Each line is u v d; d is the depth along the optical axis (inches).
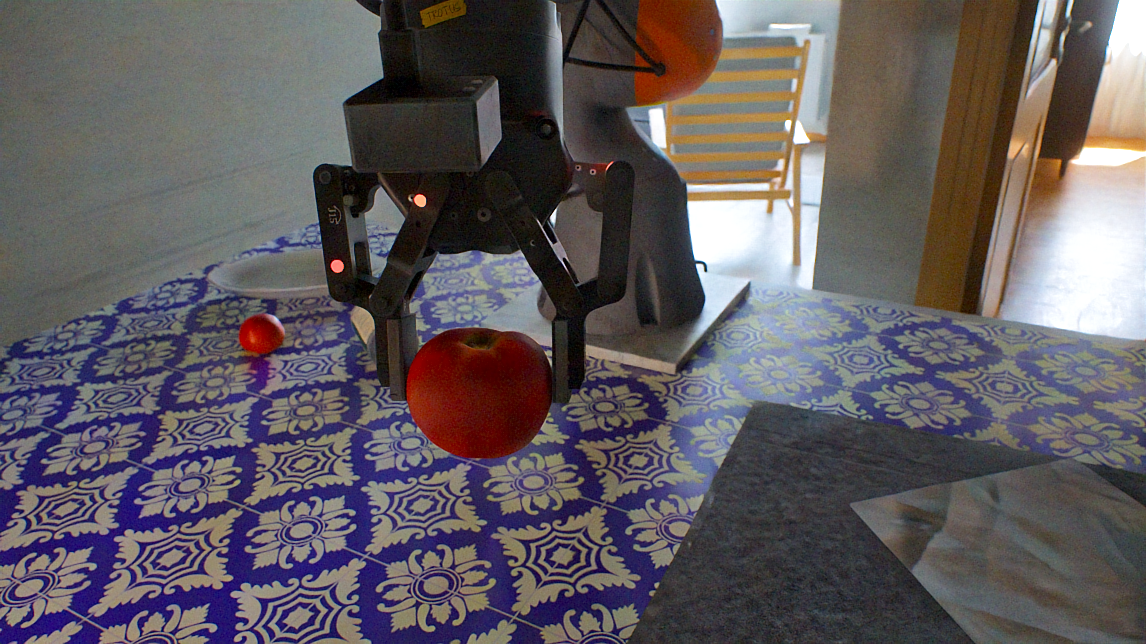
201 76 74.14
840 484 30.47
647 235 40.42
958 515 28.59
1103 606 24.68
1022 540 27.35
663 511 29.71
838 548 27.37
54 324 67.38
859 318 43.55
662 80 37.04
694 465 32.18
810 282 138.72
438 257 54.71
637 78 36.90
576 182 13.37
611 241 13.18
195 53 73.24
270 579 27.41
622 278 13.26
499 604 25.91
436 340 13.81
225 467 33.46
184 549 29.00
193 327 46.08
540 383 13.42
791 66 134.21
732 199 147.63
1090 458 31.64
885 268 77.75
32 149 63.47
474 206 13.33
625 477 31.65
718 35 37.01
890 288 78.26
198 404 38.22
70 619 26.24
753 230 163.84
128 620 26.07
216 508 31.03
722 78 135.69
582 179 13.35
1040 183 183.62
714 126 143.11
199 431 36.06
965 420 34.32
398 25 9.92
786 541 27.77
